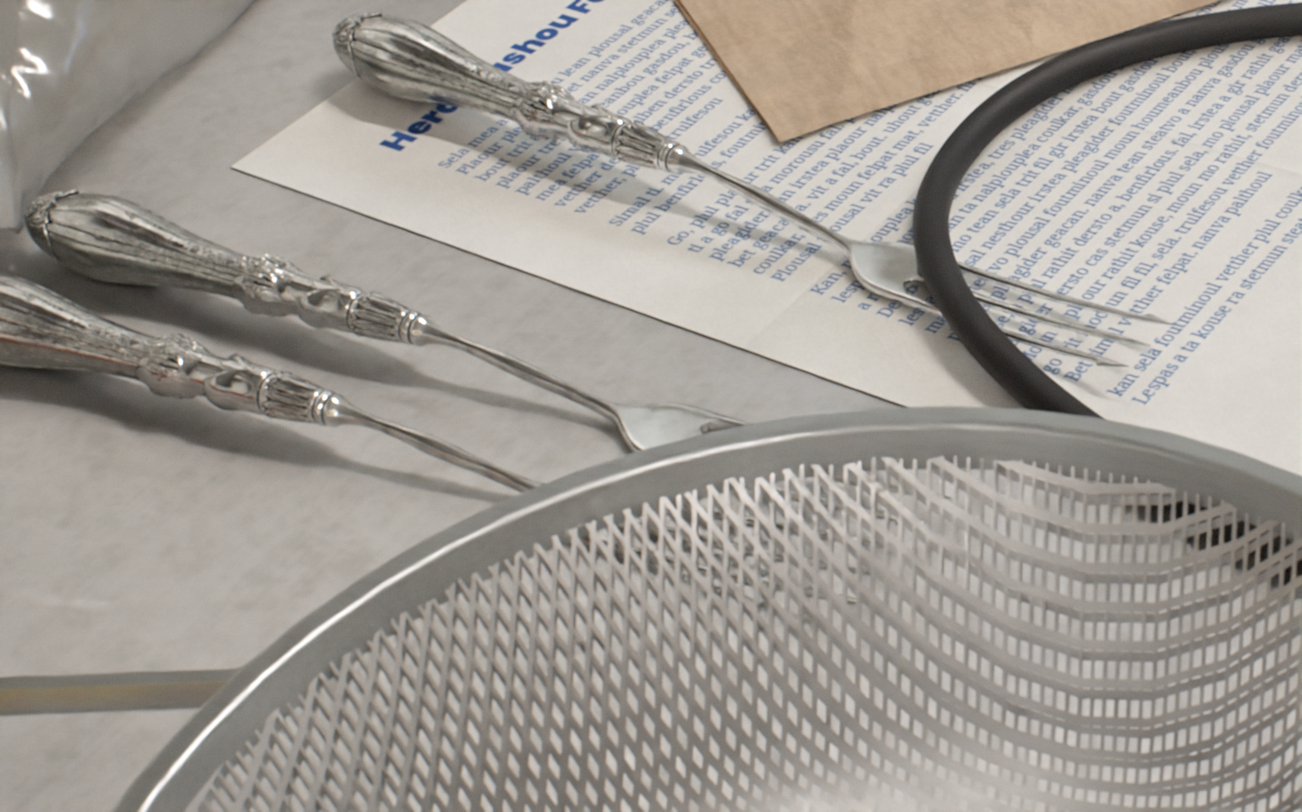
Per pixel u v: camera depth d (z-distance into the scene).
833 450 0.351
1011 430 0.348
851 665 0.415
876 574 0.358
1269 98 0.525
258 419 0.471
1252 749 0.396
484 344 0.483
